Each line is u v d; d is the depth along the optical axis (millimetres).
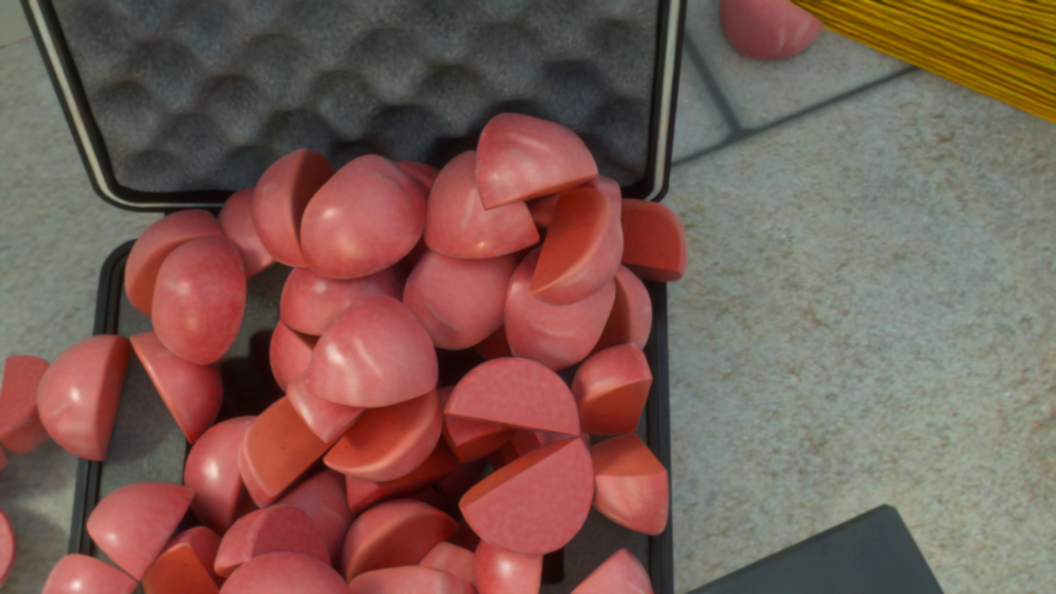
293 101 584
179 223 602
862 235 711
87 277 714
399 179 566
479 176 532
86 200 728
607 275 546
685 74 744
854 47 746
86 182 731
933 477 670
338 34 561
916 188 719
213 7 560
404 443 553
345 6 554
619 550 574
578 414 561
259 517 551
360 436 564
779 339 694
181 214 608
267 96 586
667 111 583
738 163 726
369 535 582
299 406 551
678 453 677
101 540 554
